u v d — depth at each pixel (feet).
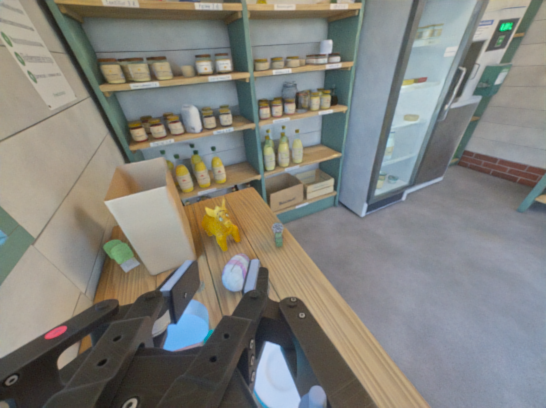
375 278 5.085
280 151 5.556
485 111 8.206
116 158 3.690
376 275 5.150
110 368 0.221
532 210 6.755
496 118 8.007
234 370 0.238
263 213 2.670
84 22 3.754
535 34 6.829
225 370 0.214
